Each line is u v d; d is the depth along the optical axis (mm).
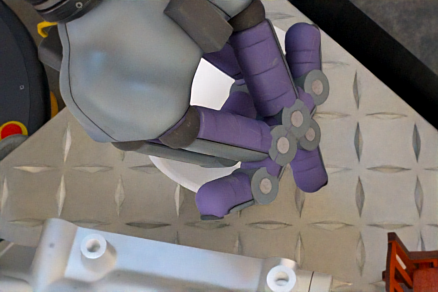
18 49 1612
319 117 771
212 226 736
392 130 765
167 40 494
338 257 724
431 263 688
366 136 764
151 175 756
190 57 502
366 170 752
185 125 507
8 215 745
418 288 677
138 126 500
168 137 509
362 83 783
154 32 493
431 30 805
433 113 822
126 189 751
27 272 593
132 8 491
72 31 502
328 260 724
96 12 495
